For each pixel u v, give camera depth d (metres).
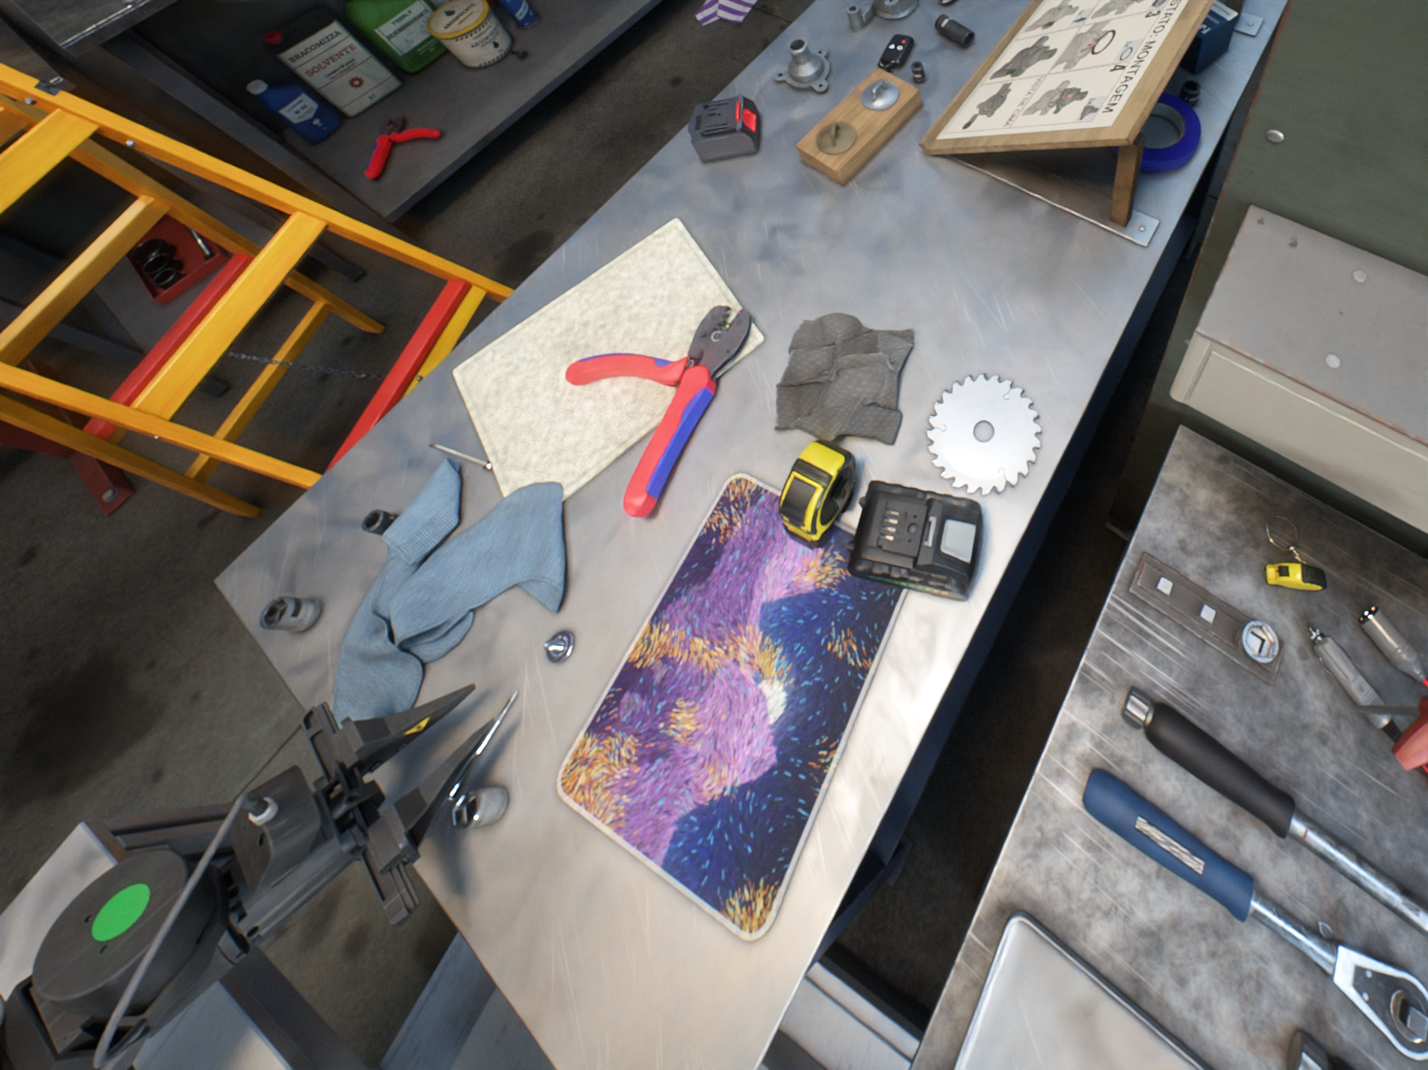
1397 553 0.672
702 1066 0.492
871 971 1.085
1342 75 0.356
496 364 0.826
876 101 0.982
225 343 1.013
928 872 1.145
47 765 1.338
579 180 2.103
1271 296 0.424
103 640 1.461
